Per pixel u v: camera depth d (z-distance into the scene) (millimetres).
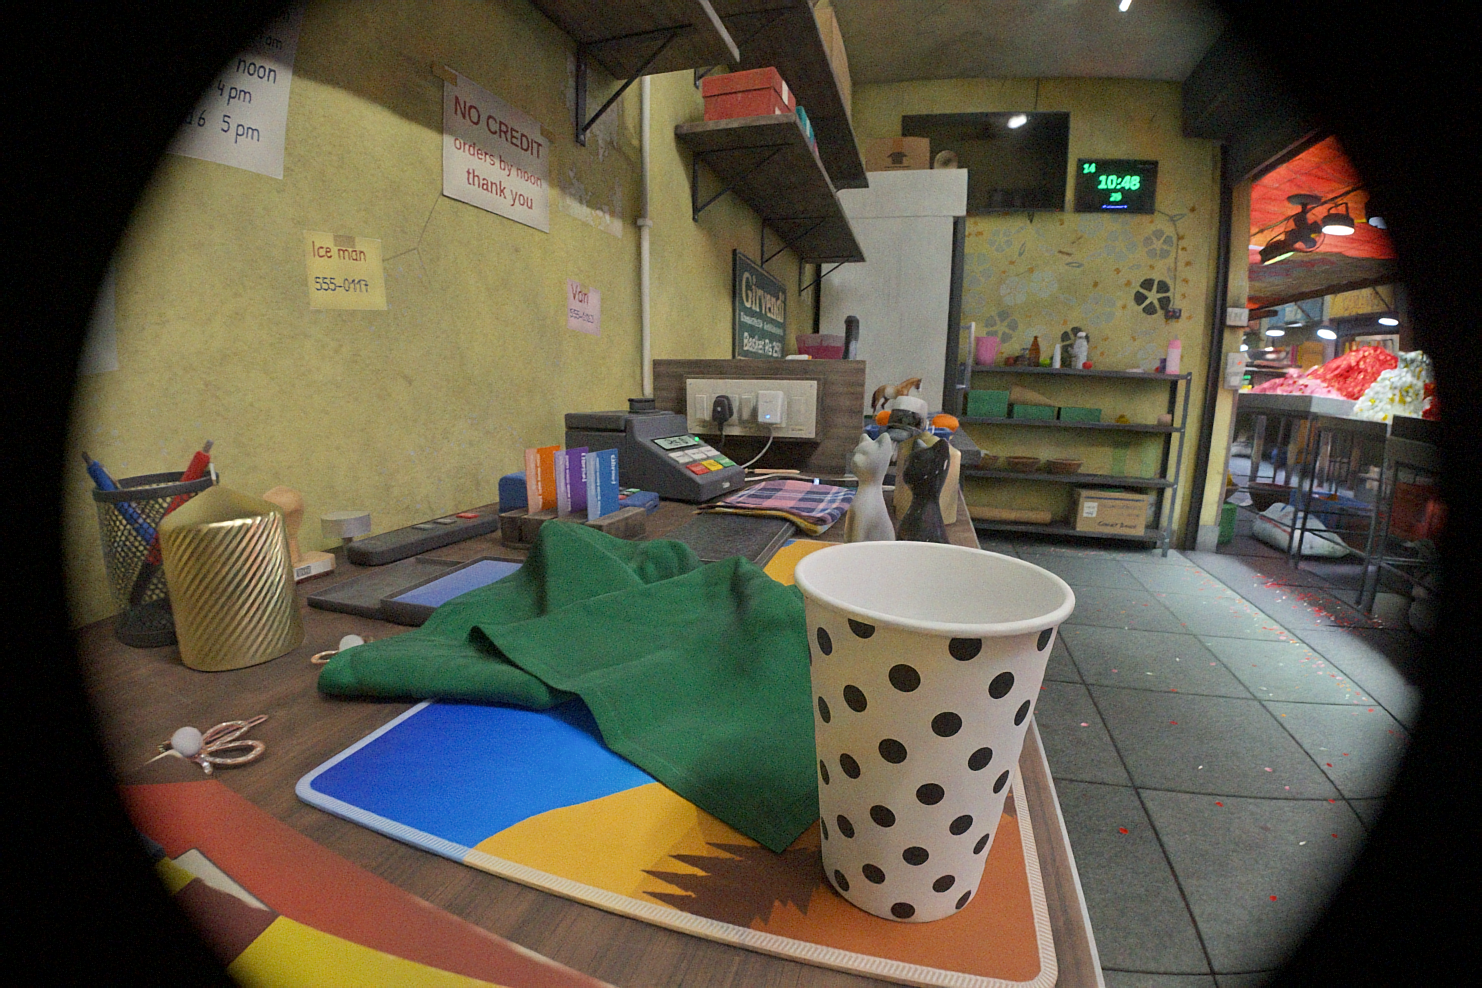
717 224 1495
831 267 2700
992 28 2796
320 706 273
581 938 160
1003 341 3620
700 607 341
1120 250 3330
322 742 244
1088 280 3416
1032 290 3515
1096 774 1420
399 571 473
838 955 154
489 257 730
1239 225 3109
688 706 280
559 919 166
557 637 313
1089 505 3464
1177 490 3299
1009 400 3540
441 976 112
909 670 140
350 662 276
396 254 593
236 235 428
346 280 537
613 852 191
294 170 468
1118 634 2284
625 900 171
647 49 863
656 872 183
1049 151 3220
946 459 426
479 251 712
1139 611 2529
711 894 175
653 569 403
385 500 612
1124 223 3292
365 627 368
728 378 1052
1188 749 1503
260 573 306
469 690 272
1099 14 2526
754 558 488
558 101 823
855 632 145
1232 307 3183
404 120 574
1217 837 1167
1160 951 905
